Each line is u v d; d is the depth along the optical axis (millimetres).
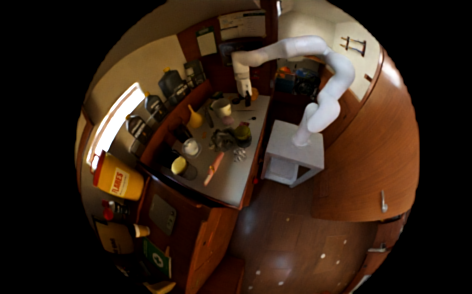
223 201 401
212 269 417
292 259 734
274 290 474
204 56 525
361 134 451
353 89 528
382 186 199
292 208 1075
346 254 515
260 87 720
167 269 145
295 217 1015
